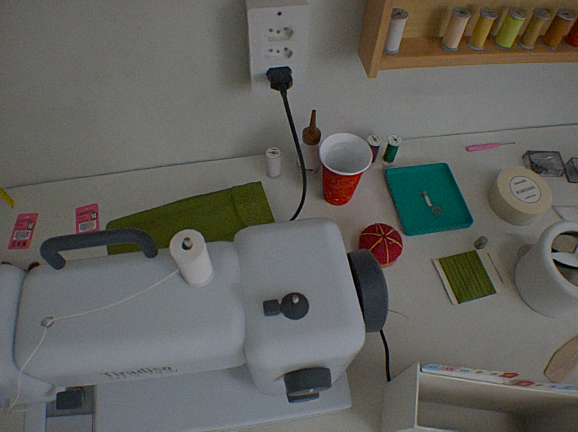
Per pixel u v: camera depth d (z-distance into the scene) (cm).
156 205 67.5
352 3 51.1
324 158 63.4
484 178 72.0
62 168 67.9
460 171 72.7
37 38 47.0
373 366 54.6
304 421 50.7
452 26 51.7
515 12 51.4
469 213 66.1
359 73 61.5
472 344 56.3
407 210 67.5
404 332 57.1
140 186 69.5
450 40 53.3
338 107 67.1
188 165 72.0
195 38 51.8
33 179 68.8
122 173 70.9
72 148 64.4
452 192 69.7
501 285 60.7
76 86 54.5
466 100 70.2
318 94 64.0
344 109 67.7
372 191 69.9
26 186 69.1
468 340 56.6
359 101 66.7
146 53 52.3
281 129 69.4
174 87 58.0
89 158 67.1
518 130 78.8
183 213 62.4
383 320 33.6
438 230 65.0
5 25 44.5
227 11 49.3
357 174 59.2
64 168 68.0
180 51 53.1
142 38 50.3
